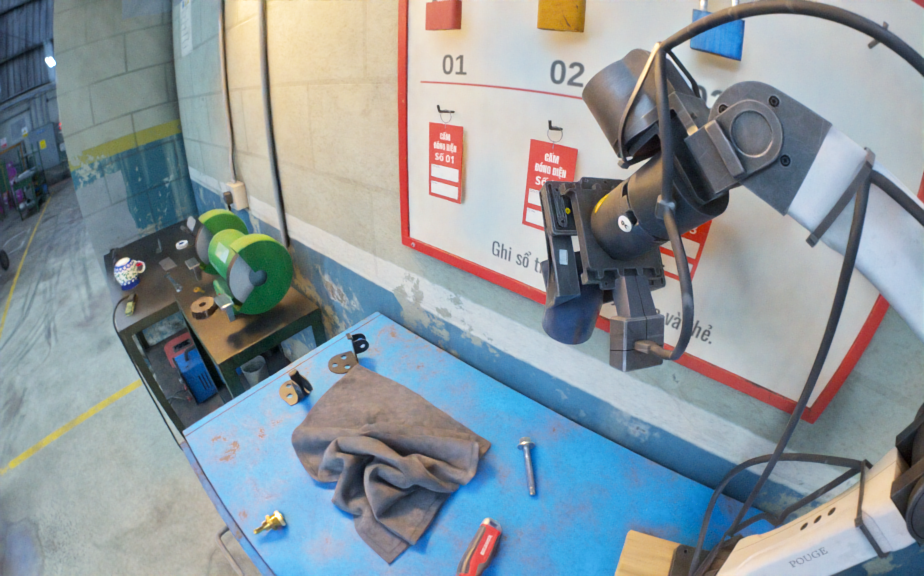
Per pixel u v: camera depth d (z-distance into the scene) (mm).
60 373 1540
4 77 3760
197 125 1261
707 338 393
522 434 575
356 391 632
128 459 1232
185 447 506
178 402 1343
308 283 1047
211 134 1173
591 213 304
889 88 155
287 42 677
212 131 1155
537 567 389
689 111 186
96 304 2201
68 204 4640
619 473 506
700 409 445
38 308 2047
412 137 558
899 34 118
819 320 290
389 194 667
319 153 756
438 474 490
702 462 470
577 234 308
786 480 376
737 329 364
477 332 670
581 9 302
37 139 5502
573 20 310
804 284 293
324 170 768
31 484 866
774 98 132
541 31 368
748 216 314
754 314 344
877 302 232
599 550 403
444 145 505
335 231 835
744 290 344
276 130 839
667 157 188
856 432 286
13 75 4040
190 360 1308
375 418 578
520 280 543
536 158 429
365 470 480
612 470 511
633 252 279
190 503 1150
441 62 467
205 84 1067
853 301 255
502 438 568
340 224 810
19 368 1446
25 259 2820
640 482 489
